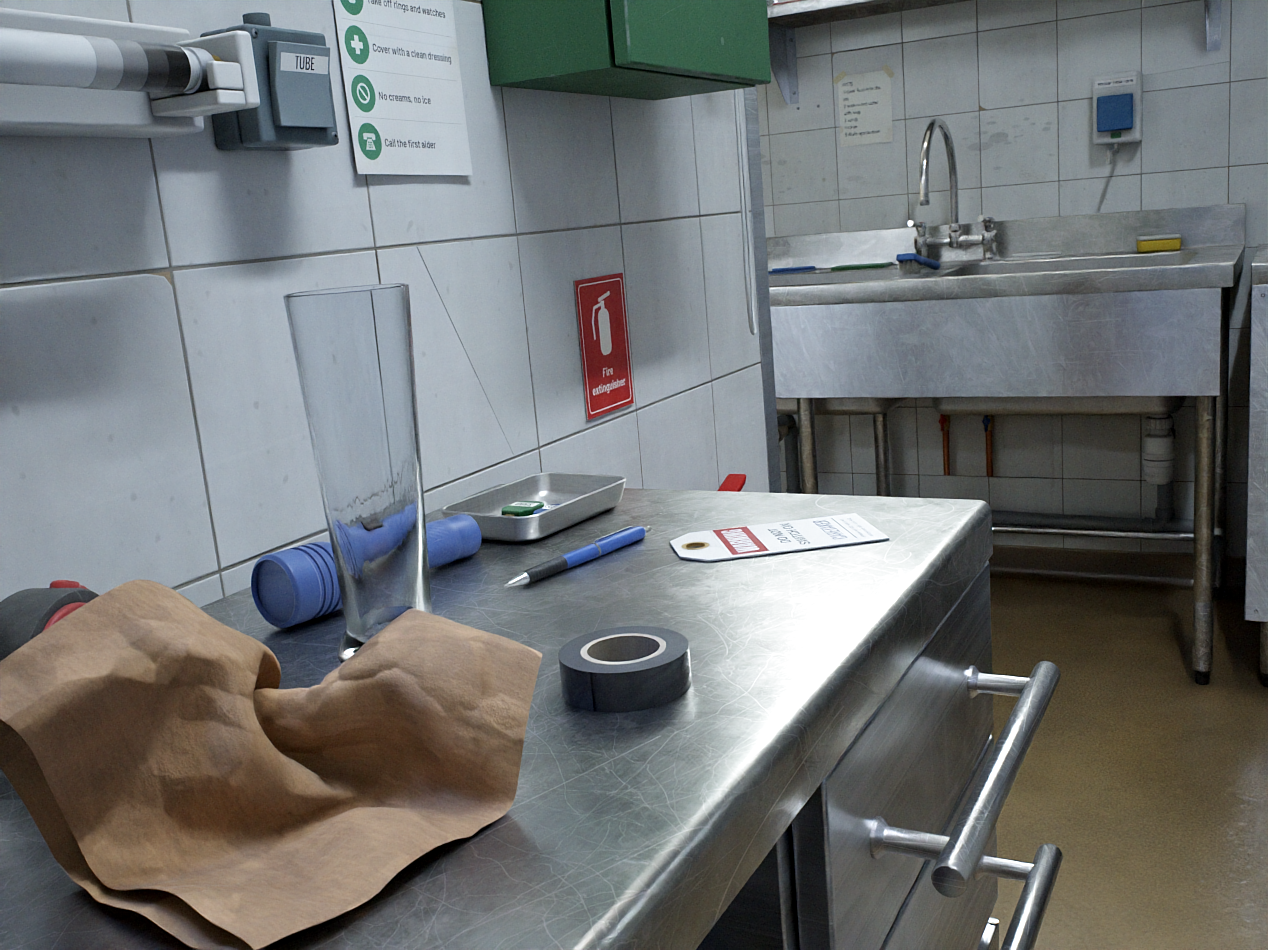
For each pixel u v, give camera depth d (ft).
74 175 2.312
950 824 2.559
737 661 1.959
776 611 2.182
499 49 3.458
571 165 3.909
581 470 4.008
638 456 4.361
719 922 1.943
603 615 2.242
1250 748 7.625
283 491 2.814
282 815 1.502
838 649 1.973
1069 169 10.346
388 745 1.572
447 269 3.344
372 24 3.040
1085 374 8.398
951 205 10.520
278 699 1.546
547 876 1.365
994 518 11.049
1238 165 9.757
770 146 11.521
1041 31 10.209
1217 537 10.110
